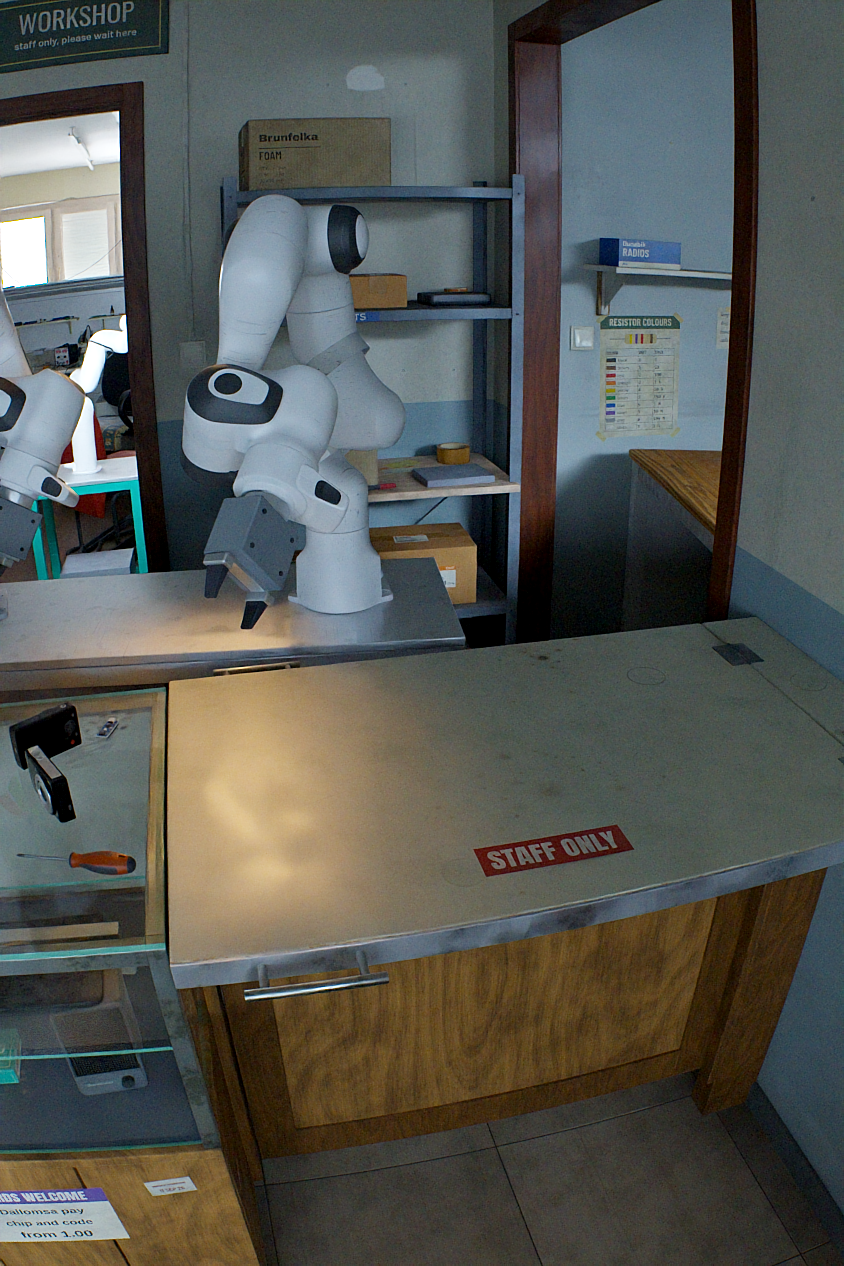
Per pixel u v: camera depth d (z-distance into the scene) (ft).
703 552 10.049
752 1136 5.164
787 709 4.159
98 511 14.522
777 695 4.288
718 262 9.568
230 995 4.119
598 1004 4.783
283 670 4.588
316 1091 4.571
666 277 9.515
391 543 9.074
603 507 10.453
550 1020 4.742
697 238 9.403
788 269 4.369
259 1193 4.888
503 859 3.213
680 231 9.330
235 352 3.859
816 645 4.616
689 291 9.637
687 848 3.235
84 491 11.273
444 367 9.391
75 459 11.539
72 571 11.882
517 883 3.090
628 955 4.668
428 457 9.571
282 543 3.348
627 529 10.637
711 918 4.717
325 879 3.115
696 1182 4.878
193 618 5.233
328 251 4.114
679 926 4.675
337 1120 4.718
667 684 4.417
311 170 7.245
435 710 4.213
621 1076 5.110
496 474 8.924
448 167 8.541
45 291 20.891
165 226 8.152
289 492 3.351
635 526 9.861
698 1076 5.426
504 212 8.542
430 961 4.338
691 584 10.198
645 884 3.060
